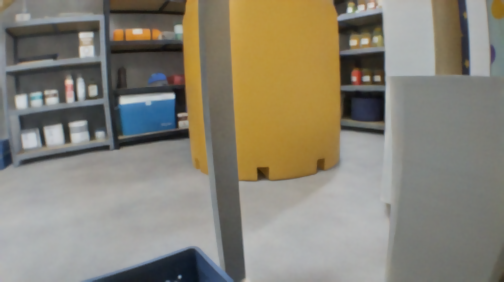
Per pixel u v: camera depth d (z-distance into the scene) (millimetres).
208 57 425
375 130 2444
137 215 913
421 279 366
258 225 835
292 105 1184
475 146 271
